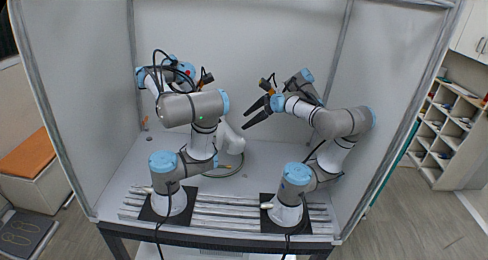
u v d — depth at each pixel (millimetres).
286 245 719
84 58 668
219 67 1058
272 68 1057
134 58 1010
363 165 738
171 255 1236
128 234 751
